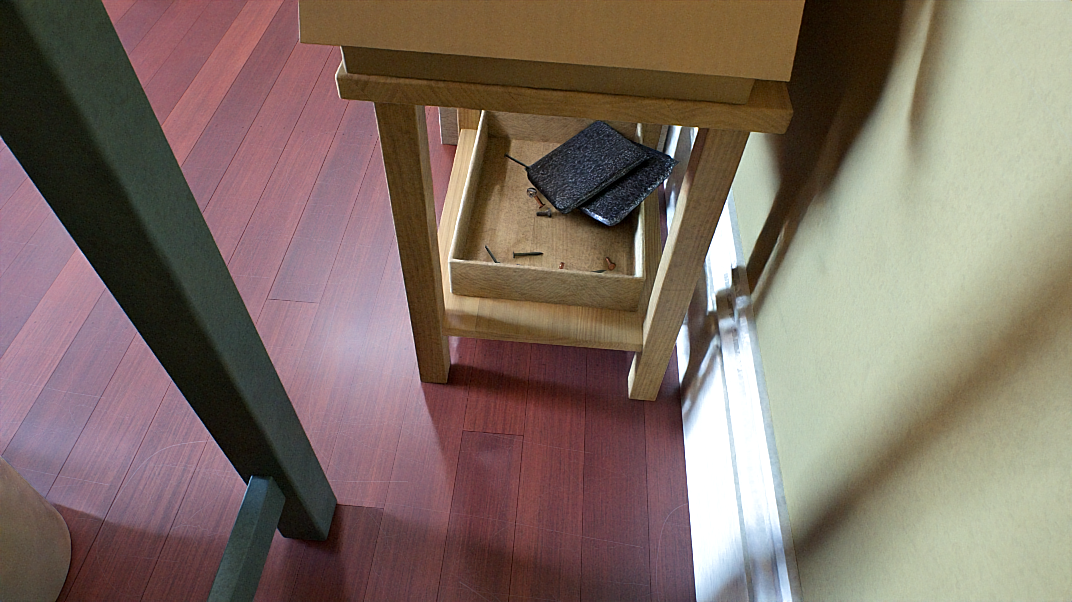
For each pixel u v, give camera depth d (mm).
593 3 389
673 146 1083
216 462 792
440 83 504
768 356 609
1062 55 281
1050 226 280
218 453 799
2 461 637
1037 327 283
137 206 351
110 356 877
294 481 622
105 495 761
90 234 368
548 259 855
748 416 630
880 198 426
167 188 377
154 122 360
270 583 710
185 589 702
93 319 912
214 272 438
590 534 758
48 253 982
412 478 790
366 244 1022
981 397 314
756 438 586
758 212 673
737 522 606
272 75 1288
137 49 1323
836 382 467
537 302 817
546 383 881
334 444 813
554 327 795
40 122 309
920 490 357
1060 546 261
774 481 551
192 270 411
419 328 781
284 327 918
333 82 1283
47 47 281
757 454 595
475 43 399
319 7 395
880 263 419
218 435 551
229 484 776
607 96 503
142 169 352
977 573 307
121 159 335
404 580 718
